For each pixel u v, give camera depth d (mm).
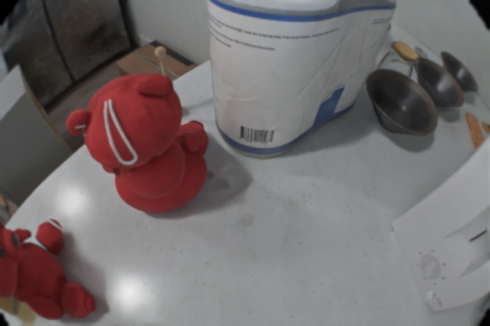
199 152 274
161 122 173
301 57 187
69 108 1547
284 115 248
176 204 254
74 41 1319
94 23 1346
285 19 154
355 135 340
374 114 361
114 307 226
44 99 1409
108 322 216
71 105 1560
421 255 210
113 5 1353
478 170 138
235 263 258
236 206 288
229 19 167
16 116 731
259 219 281
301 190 299
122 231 268
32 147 896
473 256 156
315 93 245
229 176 305
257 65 194
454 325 199
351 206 291
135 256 256
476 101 421
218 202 289
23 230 201
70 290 198
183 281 247
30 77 1189
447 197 169
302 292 244
